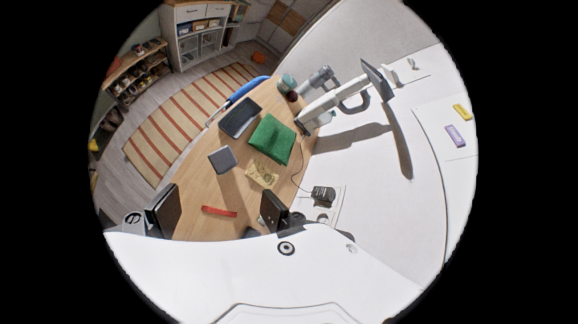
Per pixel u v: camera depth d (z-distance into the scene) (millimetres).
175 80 690
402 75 201
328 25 302
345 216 195
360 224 156
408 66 176
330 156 364
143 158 480
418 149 117
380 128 238
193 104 846
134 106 380
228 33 798
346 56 428
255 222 275
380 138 225
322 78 477
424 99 115
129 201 298
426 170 89
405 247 60
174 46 376
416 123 135
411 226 73
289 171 377
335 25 285
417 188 95
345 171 274
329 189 242
